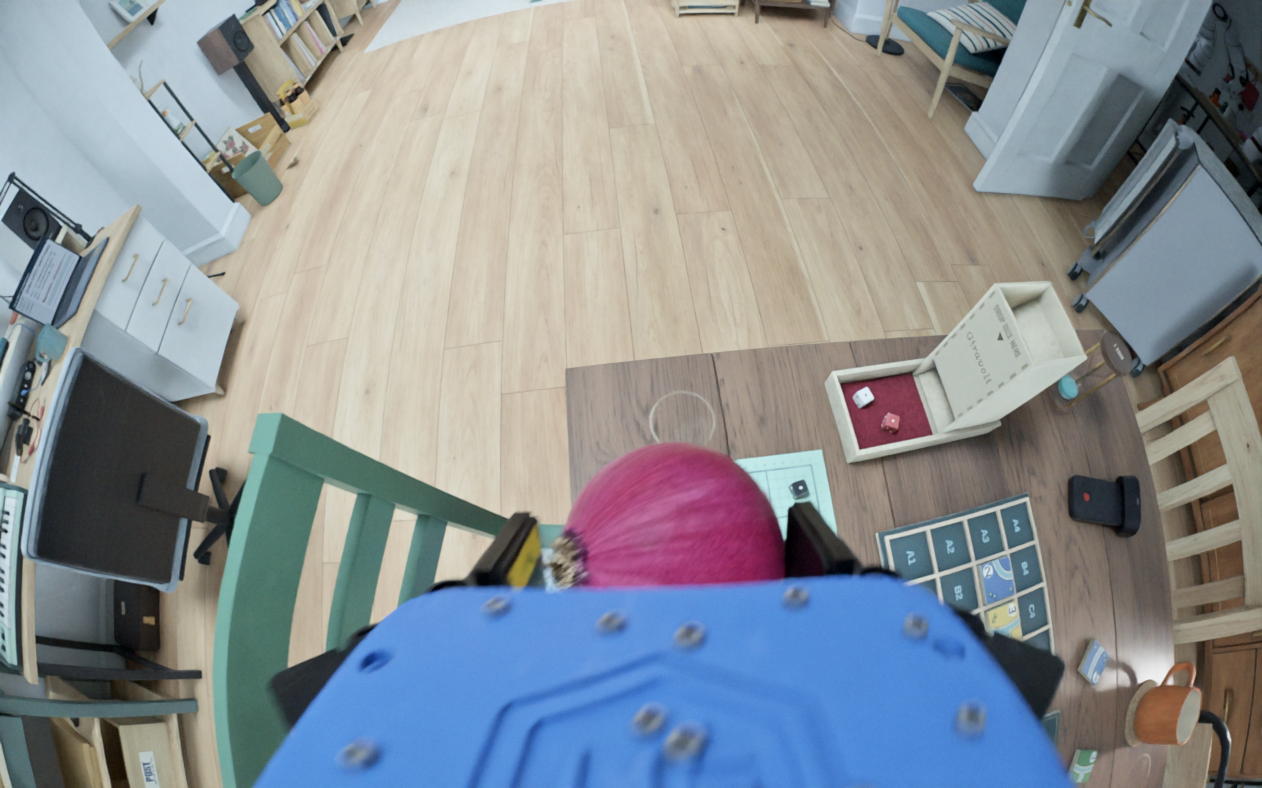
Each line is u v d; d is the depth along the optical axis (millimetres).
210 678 1096
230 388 1495
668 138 1722
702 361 532
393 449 1337
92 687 885
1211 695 523
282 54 1876
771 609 67
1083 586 385
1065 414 464
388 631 66
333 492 1304
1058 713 330
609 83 1917
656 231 1539
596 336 1409
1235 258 539
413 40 2426
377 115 2055
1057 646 367
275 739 276
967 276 1392
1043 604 384
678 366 532
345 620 390
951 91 1827
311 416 1407
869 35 2034
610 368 539
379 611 1167
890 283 1400
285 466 326
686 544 117
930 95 1813
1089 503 406
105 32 756
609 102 1852
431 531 535
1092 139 1152
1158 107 1398
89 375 532
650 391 524
